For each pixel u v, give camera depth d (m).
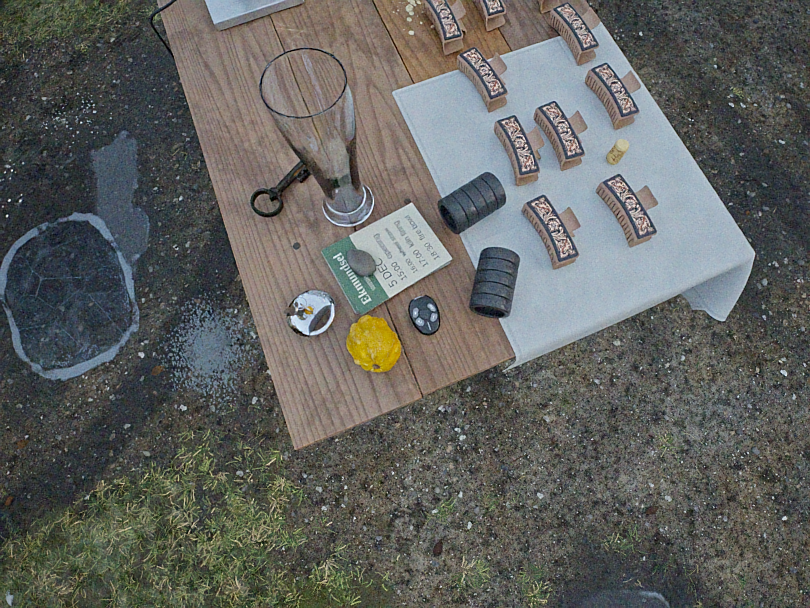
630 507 1.198
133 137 1.526
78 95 1.577
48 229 1.430
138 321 1.344
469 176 0.618
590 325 0.561
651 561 1.161
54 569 1.155
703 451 1.238
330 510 1.198
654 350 1.318
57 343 1.325
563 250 0.555
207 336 1.329
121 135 1.529
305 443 0.521
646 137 0.637
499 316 0.547
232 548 1.168
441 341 0.555
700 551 1.168
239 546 1.173
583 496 1.207
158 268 1.392
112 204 1.454
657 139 0.635
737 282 0.629
